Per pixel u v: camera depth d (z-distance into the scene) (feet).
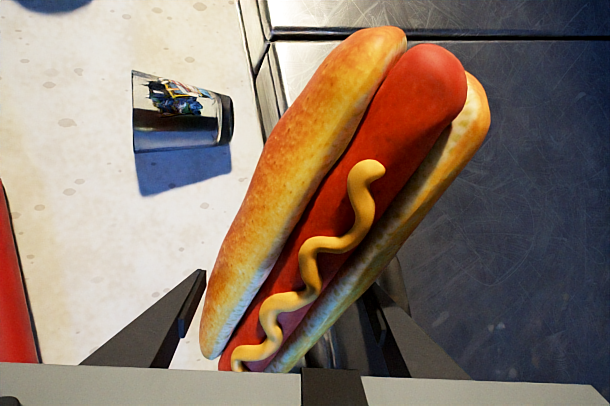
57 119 0.733
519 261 0.904
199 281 0.443
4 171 0.692
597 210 1.025
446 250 0.835
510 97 0.968
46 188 0.711
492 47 0.970
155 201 0.775
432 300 0.805
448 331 0.808
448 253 0.836
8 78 0.714
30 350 0.608
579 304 0.954
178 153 0.804
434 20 0.914
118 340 0.324
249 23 0.897
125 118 0.776
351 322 0.734
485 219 0.886
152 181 0.778
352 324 0.735
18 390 0.190
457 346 0.811
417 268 0.803
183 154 0.807
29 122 0.717
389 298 0.442
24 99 0.719
